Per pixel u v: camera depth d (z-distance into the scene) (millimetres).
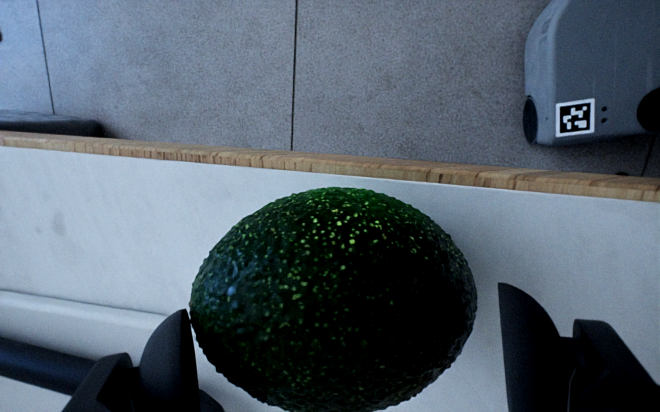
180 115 986
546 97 629
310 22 836
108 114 1046
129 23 954
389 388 85
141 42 959
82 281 203
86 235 193
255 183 159
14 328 211
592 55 585
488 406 157
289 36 856
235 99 933
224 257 91
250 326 81
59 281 208
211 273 91
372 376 82
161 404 77
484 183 135
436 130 826
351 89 851
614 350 67
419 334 84
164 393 77
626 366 62
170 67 956
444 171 138
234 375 87
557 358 74
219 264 90
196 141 994
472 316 103
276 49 872
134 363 192
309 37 845
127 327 186
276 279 82
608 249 129
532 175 132
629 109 591
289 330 79
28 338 210
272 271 83
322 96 873
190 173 166
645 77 574
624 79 582
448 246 102
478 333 150
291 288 80
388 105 839
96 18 975
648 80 574
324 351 78
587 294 135
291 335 79
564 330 140
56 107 1088
